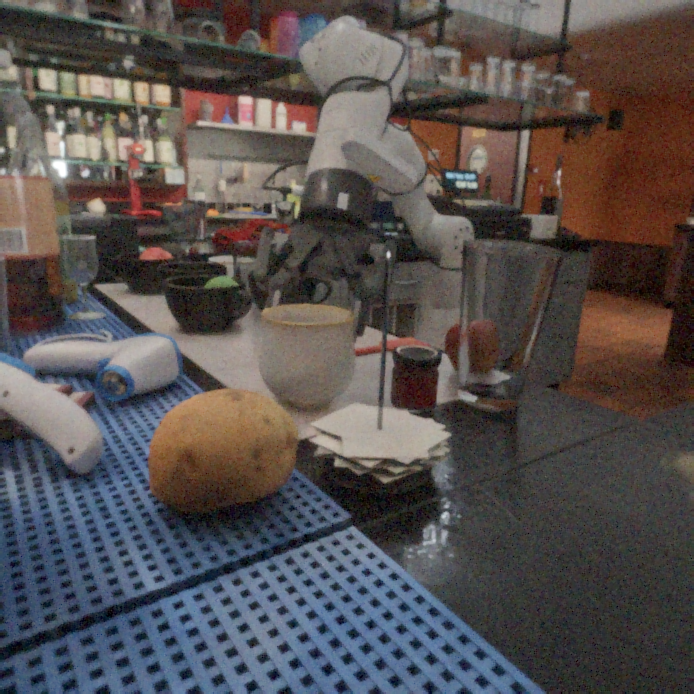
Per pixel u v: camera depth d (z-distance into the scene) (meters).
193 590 0.262
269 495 0.327
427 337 1.183
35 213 0.649
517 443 0.450
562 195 6.385
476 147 6.356
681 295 3.877
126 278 0.973
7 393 0.371
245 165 4.053
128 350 0.488
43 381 0.528
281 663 0.223
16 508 0.322
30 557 0.280
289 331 0.458
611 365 3.842
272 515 0.324
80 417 0.361
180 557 0.284
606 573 0.297
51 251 0.676
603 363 3.886
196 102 3.819
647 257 6.719
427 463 0.365
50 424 0.353
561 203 3.053
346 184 0.538
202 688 0.211
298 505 0.335
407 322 2.345
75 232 1.055
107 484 0.356
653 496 0.376
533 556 0.309
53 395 0.367
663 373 3.701
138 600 0.258
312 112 4.334
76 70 1.907
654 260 6.655
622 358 4.022
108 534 0.301
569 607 0.272
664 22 3.822
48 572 0.270
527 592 0.281
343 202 0.531
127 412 0.463
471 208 2.314
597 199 6.798
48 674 0.214
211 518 0.319
